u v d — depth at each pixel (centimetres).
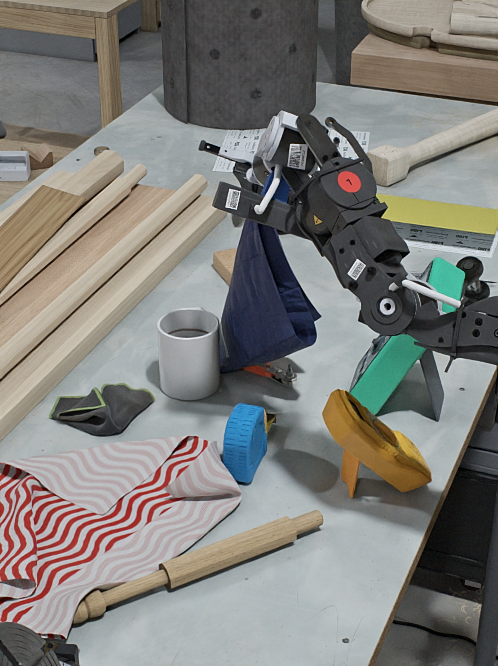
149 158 236.3
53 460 152.8
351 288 127.9
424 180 227.4
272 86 245.1
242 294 161.5
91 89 524.3
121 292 185.0
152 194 214.9
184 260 200.5
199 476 145.9
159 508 146.4
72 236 196.9
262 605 132.6
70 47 554.9
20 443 157.7
